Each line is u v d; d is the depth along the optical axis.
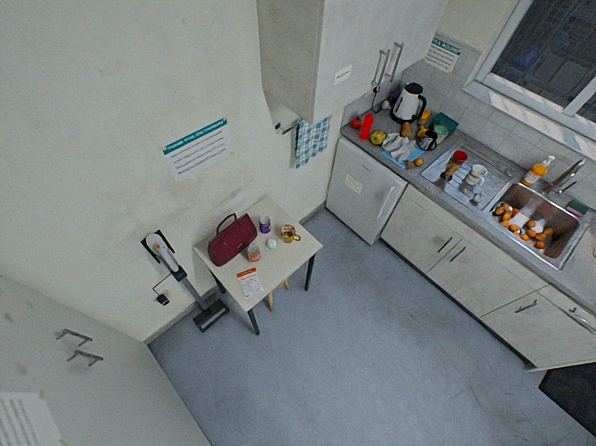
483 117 1.881
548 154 1.734
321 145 1.844
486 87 1.883
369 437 1.854
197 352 2.070
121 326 1.720
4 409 0.632
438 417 1.926
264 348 2.102
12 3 0.637
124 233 1.277
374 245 2.576
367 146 1.919
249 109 1.318
